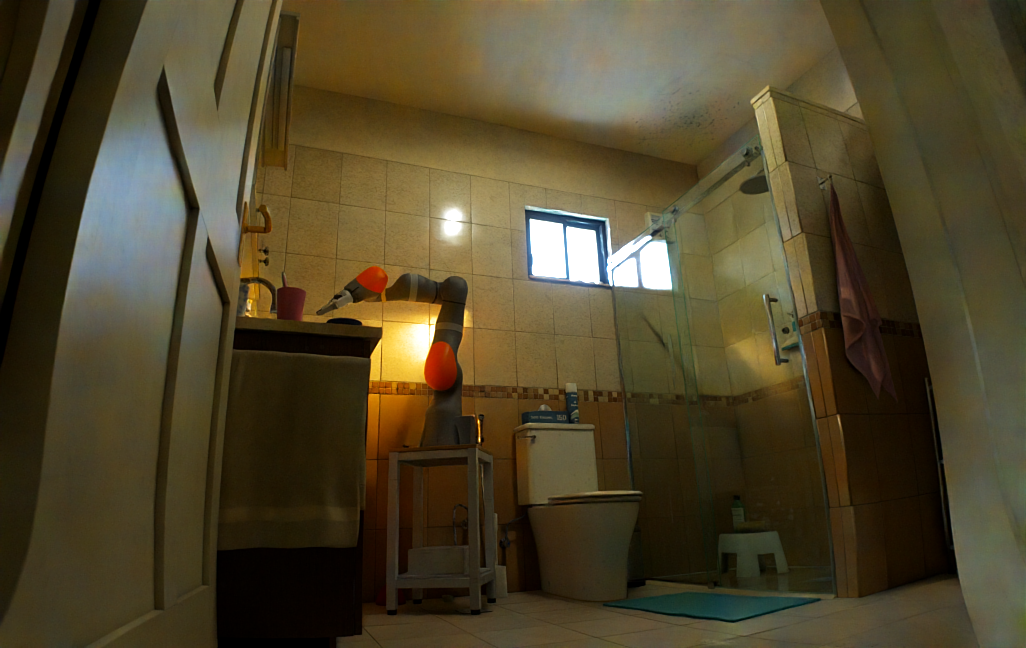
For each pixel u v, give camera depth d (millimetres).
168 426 783
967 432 660
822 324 2230
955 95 693
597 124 3918
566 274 3772
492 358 3348
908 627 1341
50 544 374
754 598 2236
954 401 684
